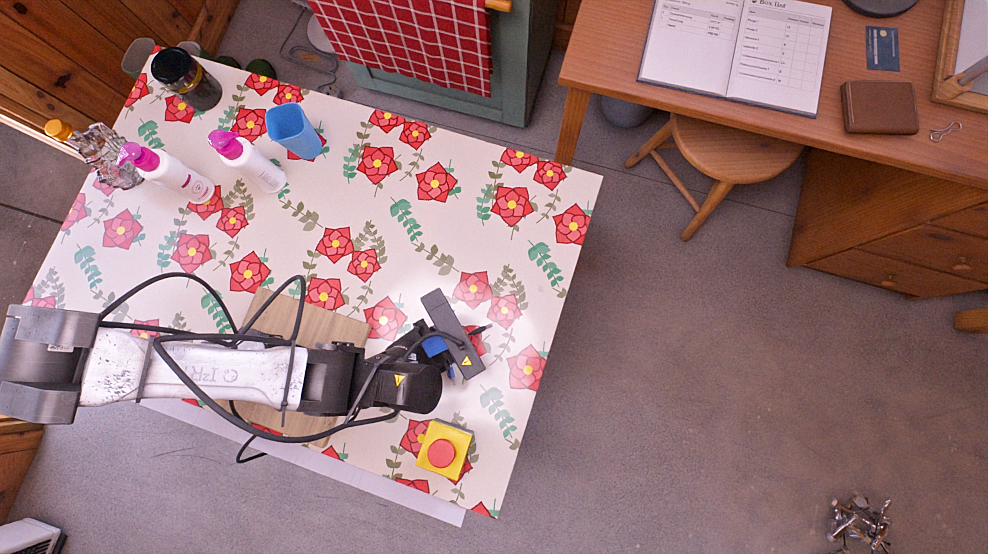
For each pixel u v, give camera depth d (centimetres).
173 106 91.9
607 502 139.6
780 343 146.2
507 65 124.4
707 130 113.1
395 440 78.1
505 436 77.5
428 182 86.6
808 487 138.0
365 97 168.6
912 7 85.0
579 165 160.2
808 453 139.8
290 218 86.4
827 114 81.8
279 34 175.1
